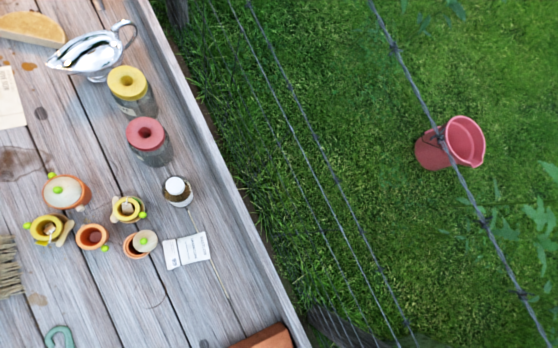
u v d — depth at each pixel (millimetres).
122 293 601
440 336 1699
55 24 640
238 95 1619
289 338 623
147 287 617
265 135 1560
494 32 2398
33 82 628
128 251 583
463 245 1909
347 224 1672
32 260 566
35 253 569
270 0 1732
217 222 688
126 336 588
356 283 1616
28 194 585
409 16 2146
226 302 659
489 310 1864
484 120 2201
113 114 665
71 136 629
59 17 670
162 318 614
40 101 624
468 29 2343
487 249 1957
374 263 1650
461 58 2254
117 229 621
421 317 1684
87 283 586
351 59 1893
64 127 629
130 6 728
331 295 1560
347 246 1640
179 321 637
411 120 1977
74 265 585
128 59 700
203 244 660
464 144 1848
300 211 1585
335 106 1799
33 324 547
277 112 1667
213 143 612
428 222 1834
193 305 637
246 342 628
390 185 1777
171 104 710
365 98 1894
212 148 609
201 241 659
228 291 665
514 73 2409
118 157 650
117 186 640
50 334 546
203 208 684
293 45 1786
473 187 2013
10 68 619
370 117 1880
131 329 593
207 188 696
